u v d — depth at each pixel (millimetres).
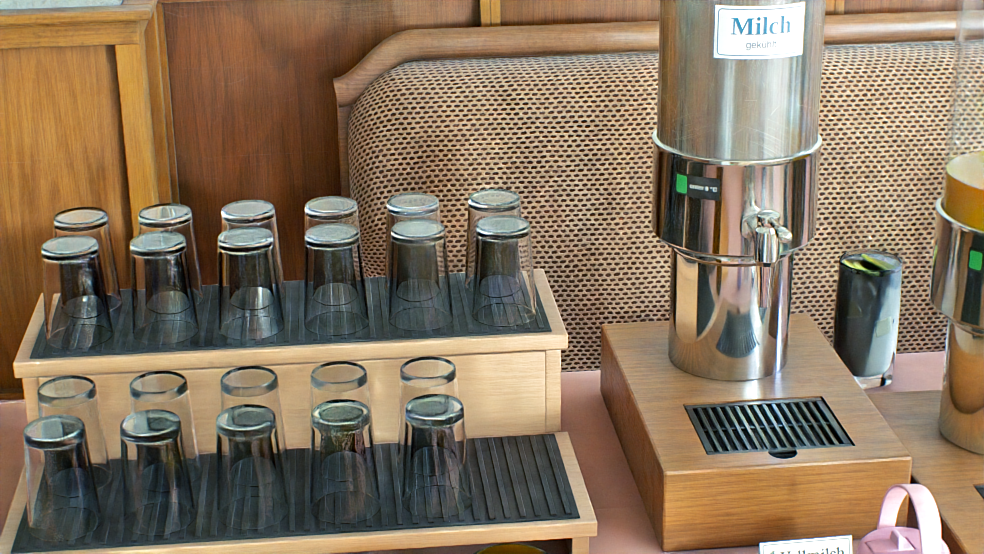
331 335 1659
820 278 2349
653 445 1582
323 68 2364
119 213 2158
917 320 2385
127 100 2090
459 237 2278
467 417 1683
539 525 1523
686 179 1633
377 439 1682
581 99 2260
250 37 2338
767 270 1584
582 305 2322
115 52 2082
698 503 1546
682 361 1733
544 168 2269
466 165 2256
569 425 1815
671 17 1602
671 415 1640
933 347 2402
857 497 1562
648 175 2286
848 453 1560
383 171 2254
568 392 1893
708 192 1623
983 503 1589
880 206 2329
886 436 1592
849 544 1505
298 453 1656
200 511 1545
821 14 1599
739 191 1615
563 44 2274
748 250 1637
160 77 2307
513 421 1690
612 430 1802
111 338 1663
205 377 1638
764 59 1572
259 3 2322
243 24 2330
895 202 2330
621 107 2268
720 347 1700
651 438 1595
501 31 2264
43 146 2115
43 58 2075
